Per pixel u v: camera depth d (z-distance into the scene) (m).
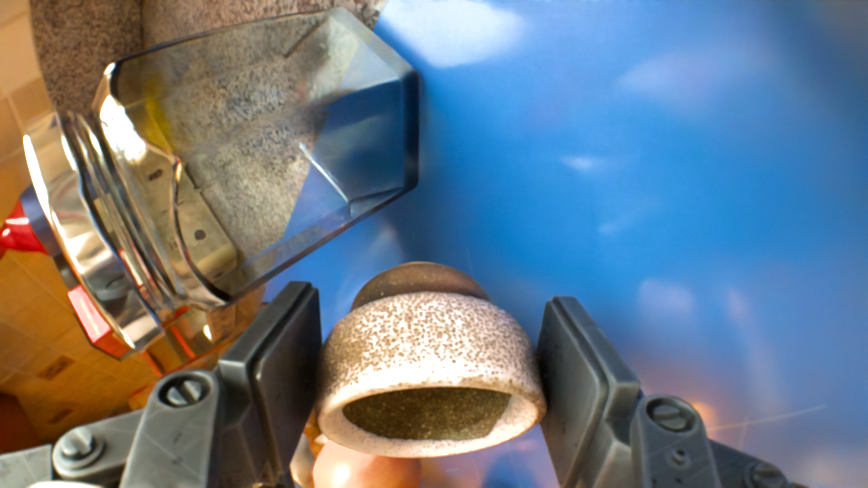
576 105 0.082
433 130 0.113
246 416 0.057
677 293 0.088
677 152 0.072
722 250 0.075
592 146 0.085
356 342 0.076
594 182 0.090
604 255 0.098
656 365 0.103
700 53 0.059
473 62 0.093
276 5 0.130
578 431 0.066
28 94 0.199
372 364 0.070
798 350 0.069
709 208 0.073
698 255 0.080
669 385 0.103
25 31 0.152
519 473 0.195
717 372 0.089
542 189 0.100
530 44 0.081
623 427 0.058
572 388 0.072
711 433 0.099
